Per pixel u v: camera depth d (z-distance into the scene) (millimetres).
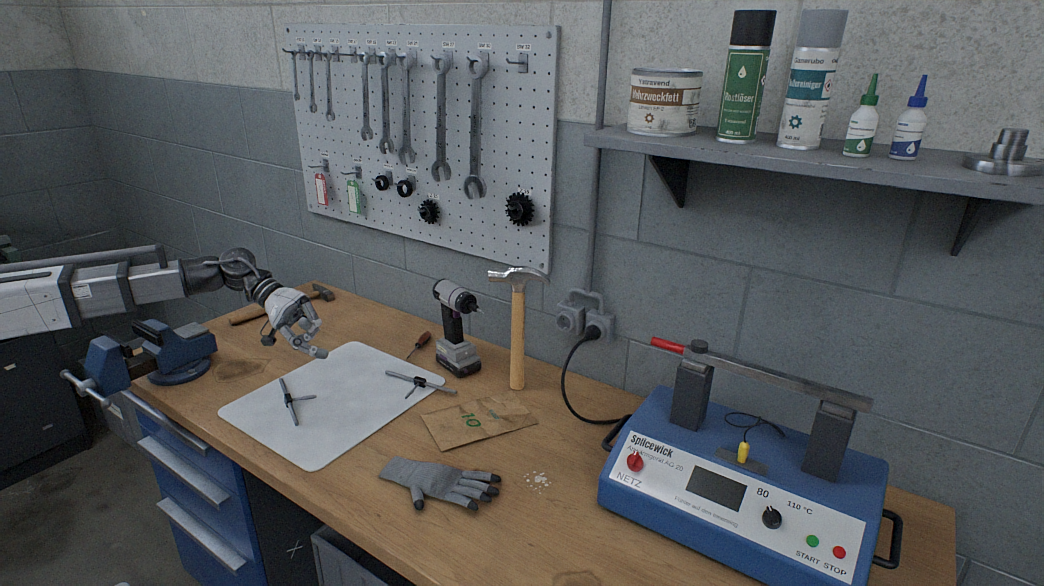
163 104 2328
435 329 1770
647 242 1329
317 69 1726
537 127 1368
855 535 915
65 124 2665
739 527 968
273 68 1870
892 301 1083
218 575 1714
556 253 1479
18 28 2458
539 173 1407
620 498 1075
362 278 1964
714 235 1234
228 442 1281
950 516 1110
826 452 982
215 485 1477
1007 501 1086
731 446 1081
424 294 1814
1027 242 946
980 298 1005
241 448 1263
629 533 1063
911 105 857
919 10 926
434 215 1615
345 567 1603
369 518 1089
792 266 1164
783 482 996
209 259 1165
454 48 1427
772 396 1277
